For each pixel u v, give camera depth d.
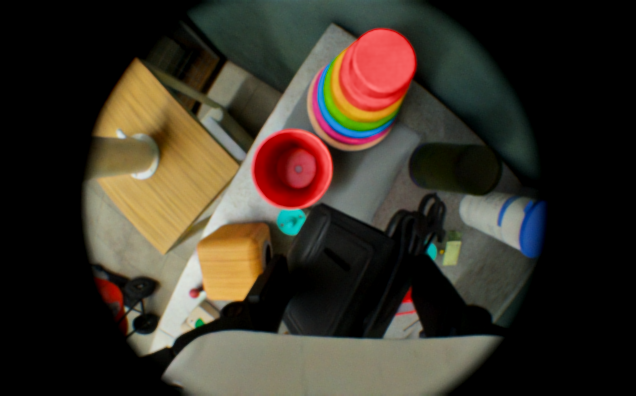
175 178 0.530
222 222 0.381
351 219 0.113
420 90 0.336
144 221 0.554
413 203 0.377
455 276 0.410
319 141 0.260
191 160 0.521
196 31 0.832
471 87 0.270
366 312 0.103
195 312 0.394
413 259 0.108
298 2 0.319
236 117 1.167
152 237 0.564
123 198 0.540
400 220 0.096
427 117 0.346
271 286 0.095
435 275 0.091
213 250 0.285
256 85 1.132
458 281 0.406
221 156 0.520
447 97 0.331
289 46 0.518
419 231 0.082
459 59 0.238
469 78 0.257
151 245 1.325
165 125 0.502
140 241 1.320
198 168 0.526
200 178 0.531
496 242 0.373
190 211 0.549
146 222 0.555
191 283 0.408
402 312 0.354
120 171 0.418
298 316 0.116
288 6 0.345
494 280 0.334
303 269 0.126
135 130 0.502
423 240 0.112
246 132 1.069
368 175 0.364
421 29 0.233
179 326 0.432
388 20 0.253
